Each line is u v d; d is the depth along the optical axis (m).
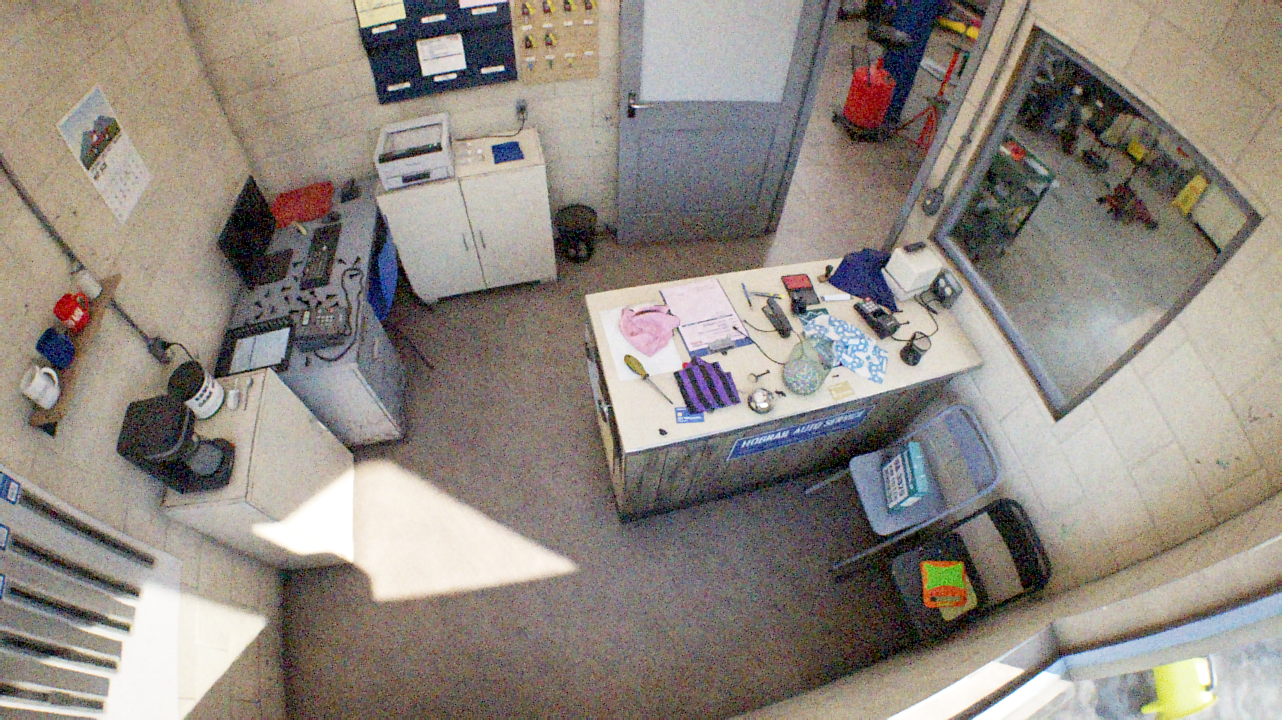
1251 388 0.619
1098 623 0.834
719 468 1.895
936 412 1.938
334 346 1.834
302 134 2.189
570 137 2.666
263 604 1.738
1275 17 0.340
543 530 2.174
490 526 2.176
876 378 1.563
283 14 1.673
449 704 1.716
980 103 1.336
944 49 6.442
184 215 1.626
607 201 3.108
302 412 1.827
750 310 1.724
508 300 2.953
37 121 0.777
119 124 1.170
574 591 2.019
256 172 2.259
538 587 2.025
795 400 1.516
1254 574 0.432
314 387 1.866
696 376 1.547
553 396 2.579
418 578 2.020
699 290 1.767
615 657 1.860
